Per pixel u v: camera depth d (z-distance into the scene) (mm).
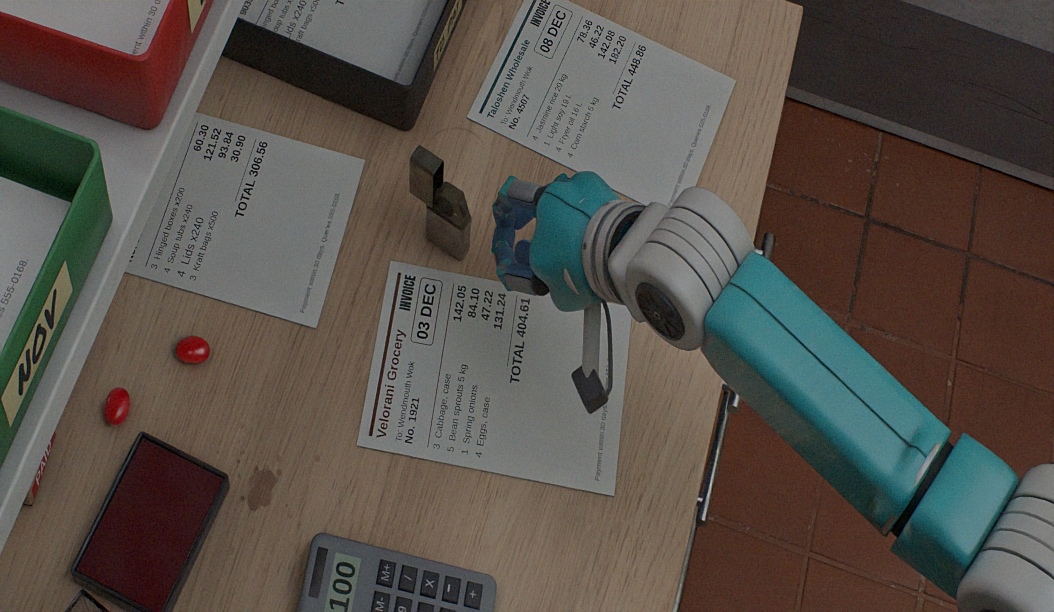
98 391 1257
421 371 1286
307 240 1337
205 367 1274
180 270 1313
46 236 819
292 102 1405
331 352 1290
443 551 1215
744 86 1453
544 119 1415
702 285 1037
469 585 1186
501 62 1442
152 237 1326
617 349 1309
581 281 1136
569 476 1251
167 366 1272
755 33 1484
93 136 870
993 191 2378
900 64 2304
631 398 1291
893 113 2374
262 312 1301
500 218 1227
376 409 1266
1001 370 2229
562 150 1401
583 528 1233
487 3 1476
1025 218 2358
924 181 2377
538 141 1403
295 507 1223
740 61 1466
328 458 1245
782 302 1034
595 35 1466
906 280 2290
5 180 833
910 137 2396
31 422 786
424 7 1456
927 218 2344
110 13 901
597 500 1245
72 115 876
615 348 1310
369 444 1251
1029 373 2230
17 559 1185
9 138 826
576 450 1263
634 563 1222
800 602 2043
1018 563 940
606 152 1403
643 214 1107
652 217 1103
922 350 2238
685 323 1045
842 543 2086
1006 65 2243
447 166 1385
